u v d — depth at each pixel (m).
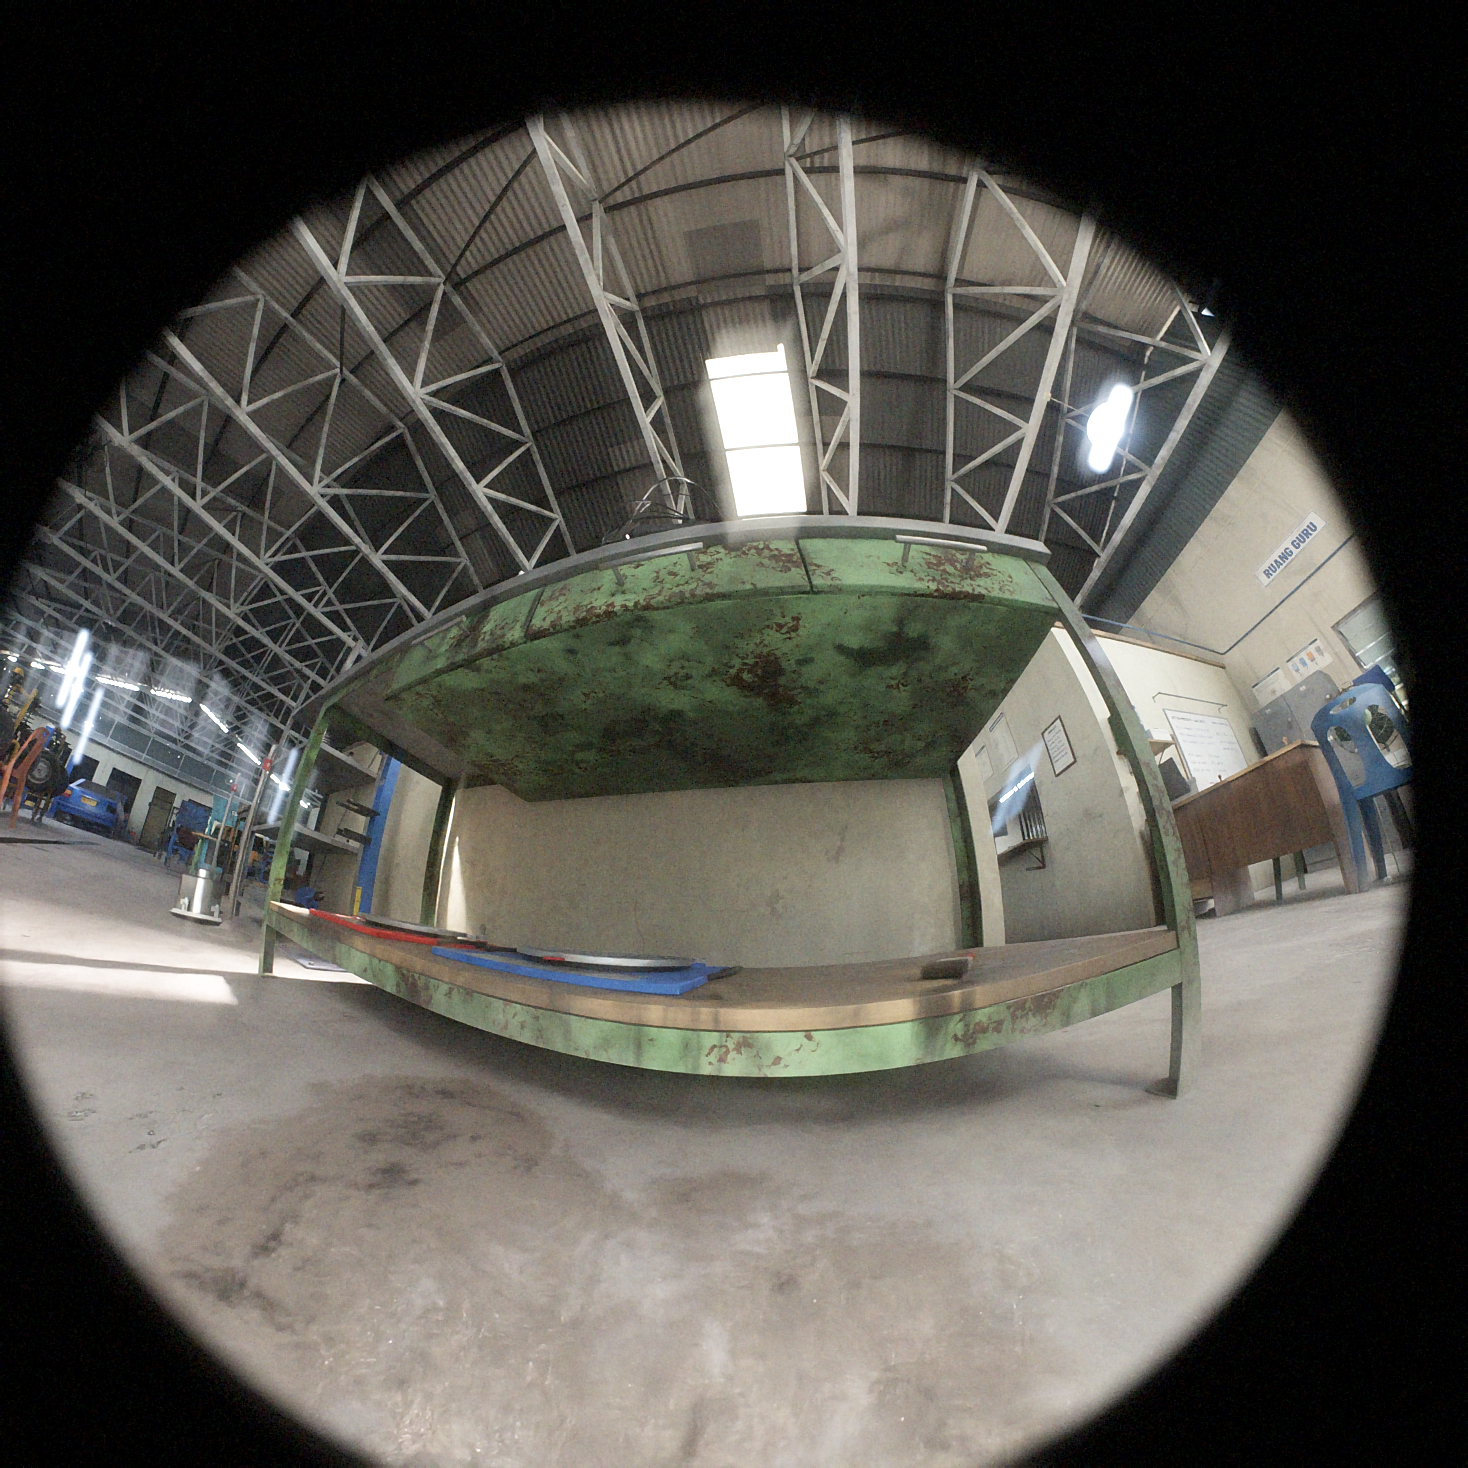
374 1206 0.112
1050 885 2.432
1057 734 2.229
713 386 2.531
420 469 2.960
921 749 0.772
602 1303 0.094
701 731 0.767
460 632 0.566
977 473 2.697
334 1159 0.136
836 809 0.995
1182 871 0.182
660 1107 0.440
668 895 1.022
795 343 1.892
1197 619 1.429
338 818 1.577
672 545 0.485
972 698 0.568
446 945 0.649
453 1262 0.095
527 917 1.092
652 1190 0.232
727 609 0.460
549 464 3.417
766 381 2.400
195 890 0.570
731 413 2.846
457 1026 0.682
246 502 1.905
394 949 0.387
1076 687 1.865
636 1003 0.303
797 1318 0.081
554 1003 0.316
